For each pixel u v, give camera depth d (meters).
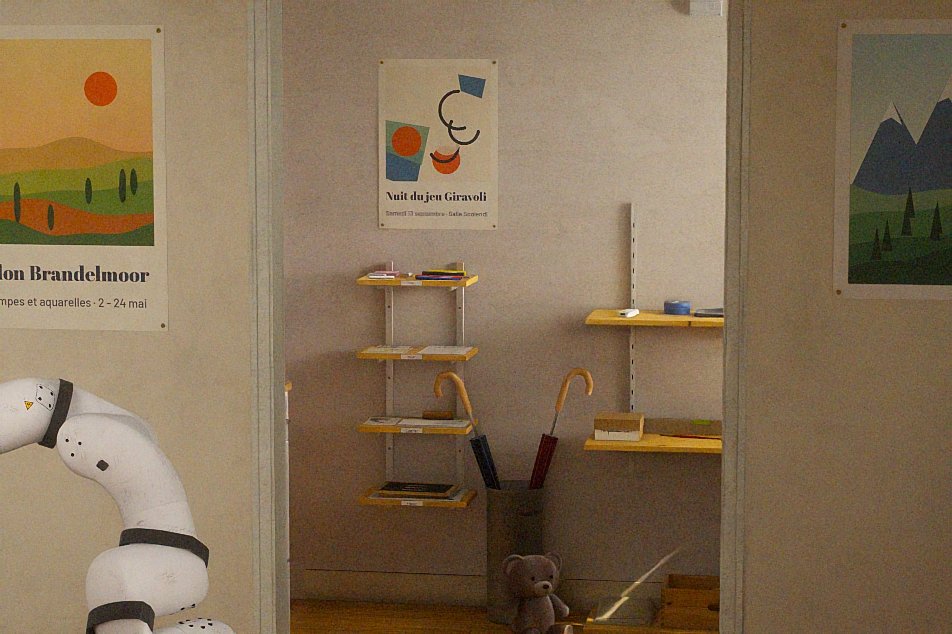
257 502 4.636
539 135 7.097
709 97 6.993
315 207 7.247
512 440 7.222
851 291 4.391
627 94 7.035
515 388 7.201
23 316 4.689
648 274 7.087
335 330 7.281
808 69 4.360
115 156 4.616
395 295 7.234
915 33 4.316
